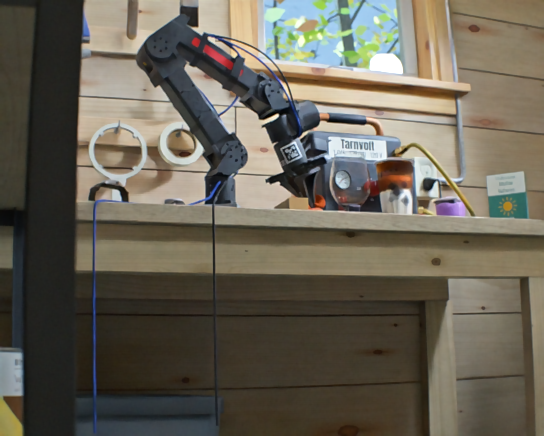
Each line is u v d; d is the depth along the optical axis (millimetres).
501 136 2504
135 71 2189
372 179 1939
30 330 550
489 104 2513
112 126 2084
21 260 1424
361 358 2228
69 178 578
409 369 2264
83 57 2087
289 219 1636
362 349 2233
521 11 2630
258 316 2164
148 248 1563
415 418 2242
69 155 581
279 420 2127
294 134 1754
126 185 2124
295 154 1747
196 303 2121
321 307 2221
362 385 2214
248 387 2120
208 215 1588
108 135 2113
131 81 2180
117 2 2210
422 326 2274
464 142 2457
